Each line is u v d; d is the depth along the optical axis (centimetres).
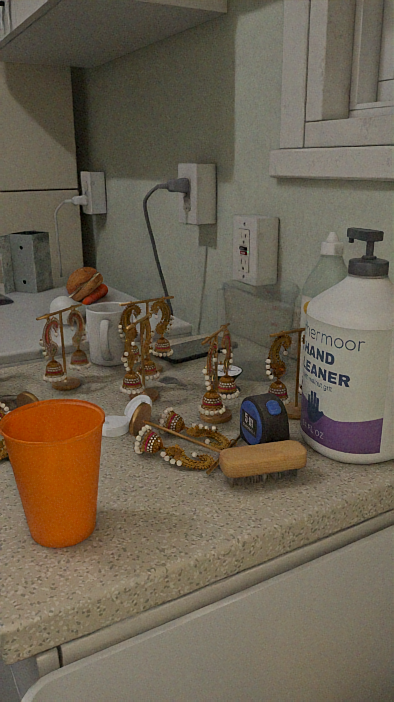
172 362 98.8
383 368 61.5
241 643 53.9
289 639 57.2
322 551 58.9
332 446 65.6
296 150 91.3
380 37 86.0
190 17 106.3
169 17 106.1
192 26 113.3
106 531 54.0
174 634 49.5
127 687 48.1
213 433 71.9
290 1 87.6
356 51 85.3
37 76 159.1
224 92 108.7
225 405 81.9
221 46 107.0
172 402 83.1
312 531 57.2
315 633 59.0
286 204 98.4
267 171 101.4
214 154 115.2
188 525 54.8
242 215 104.1
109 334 95.8
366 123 79.3
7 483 62.2
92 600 45.9
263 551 54.4
